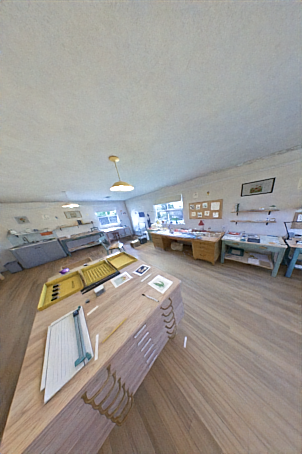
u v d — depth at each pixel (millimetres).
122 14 314
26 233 2819
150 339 665
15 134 690
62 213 3416
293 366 719
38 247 2775
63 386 384
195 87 530
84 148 906
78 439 402
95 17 314
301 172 1358
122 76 456
